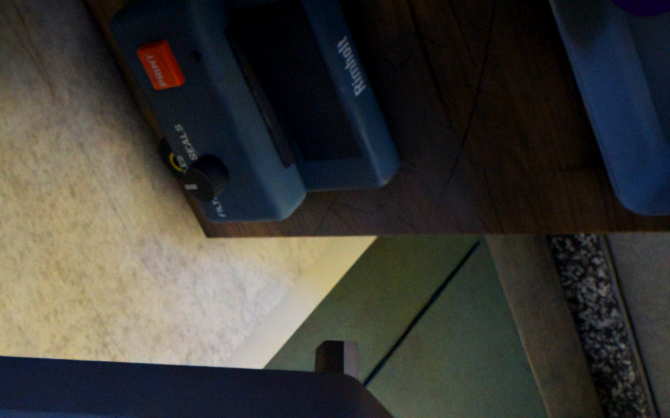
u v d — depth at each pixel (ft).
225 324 2.913
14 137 2.433
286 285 3.044
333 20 1.949
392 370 3.633
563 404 4.368
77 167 2.550
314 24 1.933
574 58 1.623
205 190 2.199
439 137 2.044
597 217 1.929
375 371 3.589
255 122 2.106
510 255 4.004
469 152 2.021
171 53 2.068
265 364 3.125
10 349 2.494
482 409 3.995
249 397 0.565
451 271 3.796
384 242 3.547
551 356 4.267
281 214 2.194
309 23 1.930
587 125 1.816
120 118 2.612
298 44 1.979
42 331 2.544
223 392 0.572
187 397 0.567
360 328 3.523
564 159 1.892
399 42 1.956
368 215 2.317
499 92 1.887
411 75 1.988
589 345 4.420
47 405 0.564
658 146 1.736
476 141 1.992
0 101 2.400
